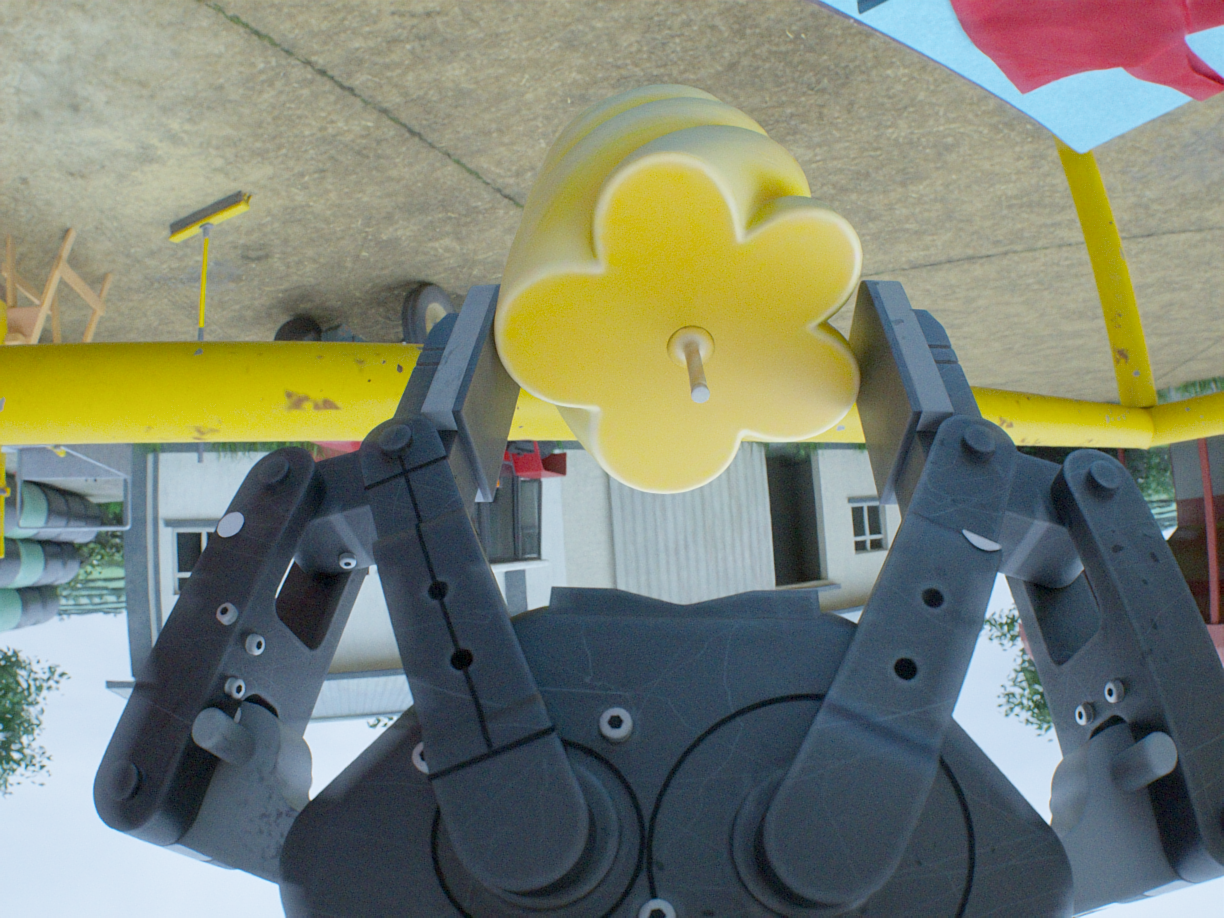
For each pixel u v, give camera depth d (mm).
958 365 99
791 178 115
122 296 3719
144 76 1874
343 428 292
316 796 63
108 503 16624
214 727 65
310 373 277
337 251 3627
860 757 51
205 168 2562
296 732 79
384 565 72
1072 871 51
